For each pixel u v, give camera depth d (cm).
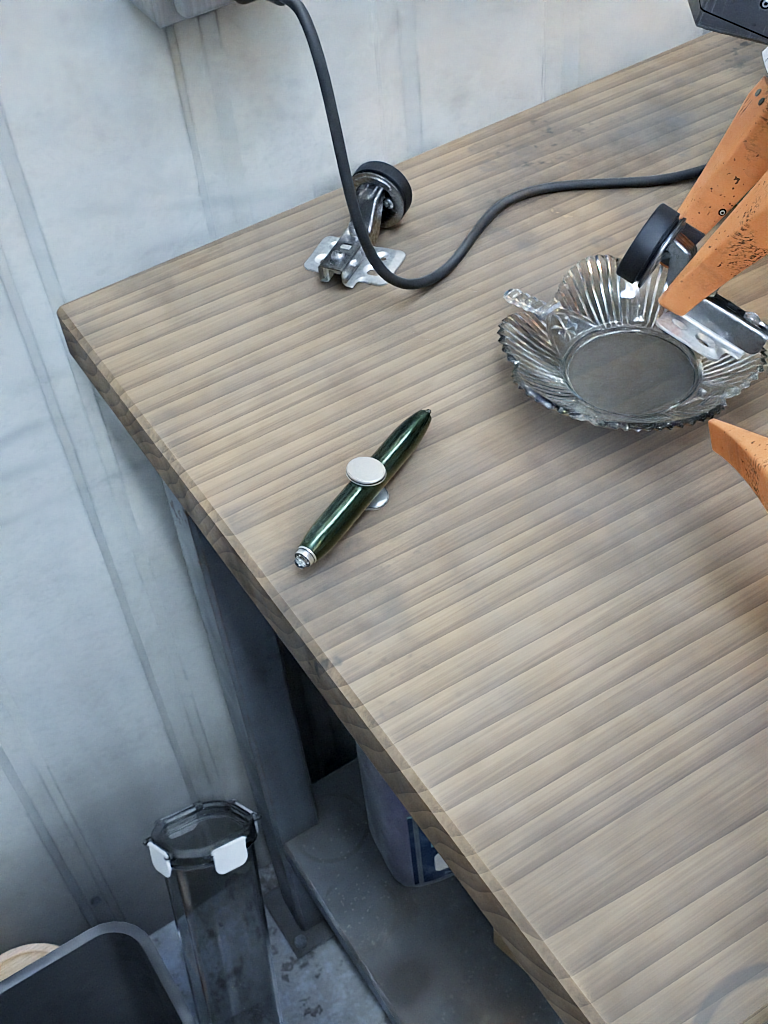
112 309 86.7
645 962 54.4
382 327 83.4
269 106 90.3
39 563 105.1
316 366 81.3
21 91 79.7
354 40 90.8
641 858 57.5
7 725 116.5
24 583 105.6
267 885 154.8
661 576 68.1
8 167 83.0
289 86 90.2
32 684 113.6
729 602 66.7
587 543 70.0
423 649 66.0
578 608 67.1
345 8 88.8
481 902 59.8
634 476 73.1
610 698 63.3
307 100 91.7
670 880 56.7
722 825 58.3
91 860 136.0
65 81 80.9
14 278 88.6
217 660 114.2
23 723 116.3
